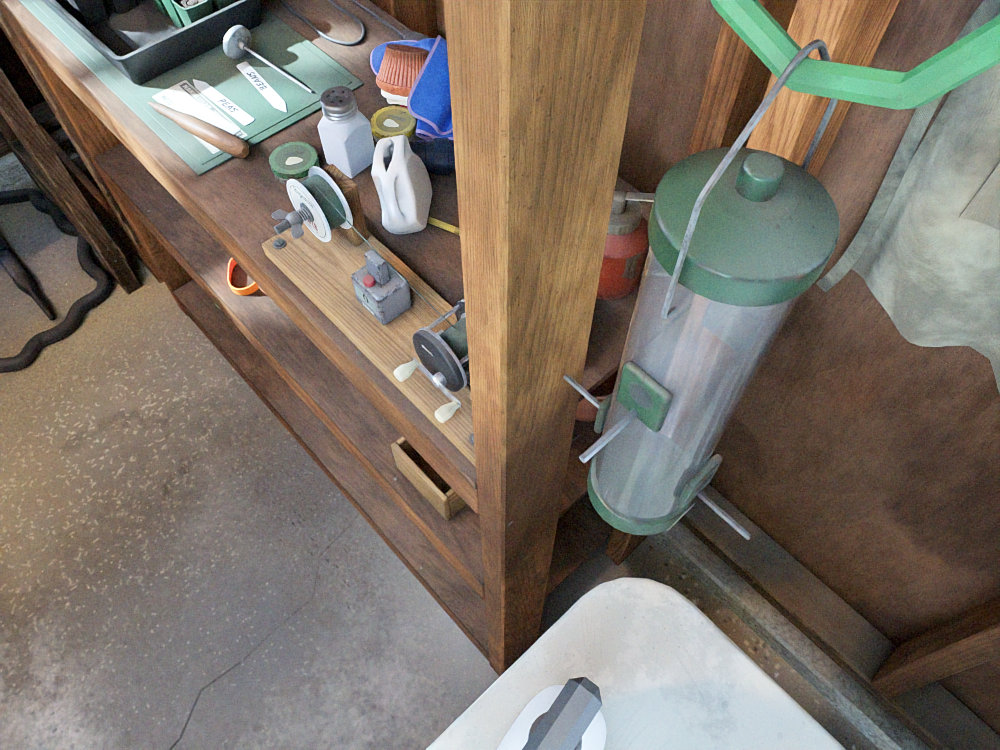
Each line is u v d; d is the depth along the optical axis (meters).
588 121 0.362
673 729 0.666
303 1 1.114
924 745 1.271
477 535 1.010
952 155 0.678
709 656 0.698
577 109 0.349
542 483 0.717
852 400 1.043
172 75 1.016
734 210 0.289
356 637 1.423
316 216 0.764
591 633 0.709
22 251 1.932
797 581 1.381
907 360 0.929
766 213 0.287
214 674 1.388
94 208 2.012
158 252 1.639
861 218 0.858
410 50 0.936
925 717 1.260
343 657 1.404
